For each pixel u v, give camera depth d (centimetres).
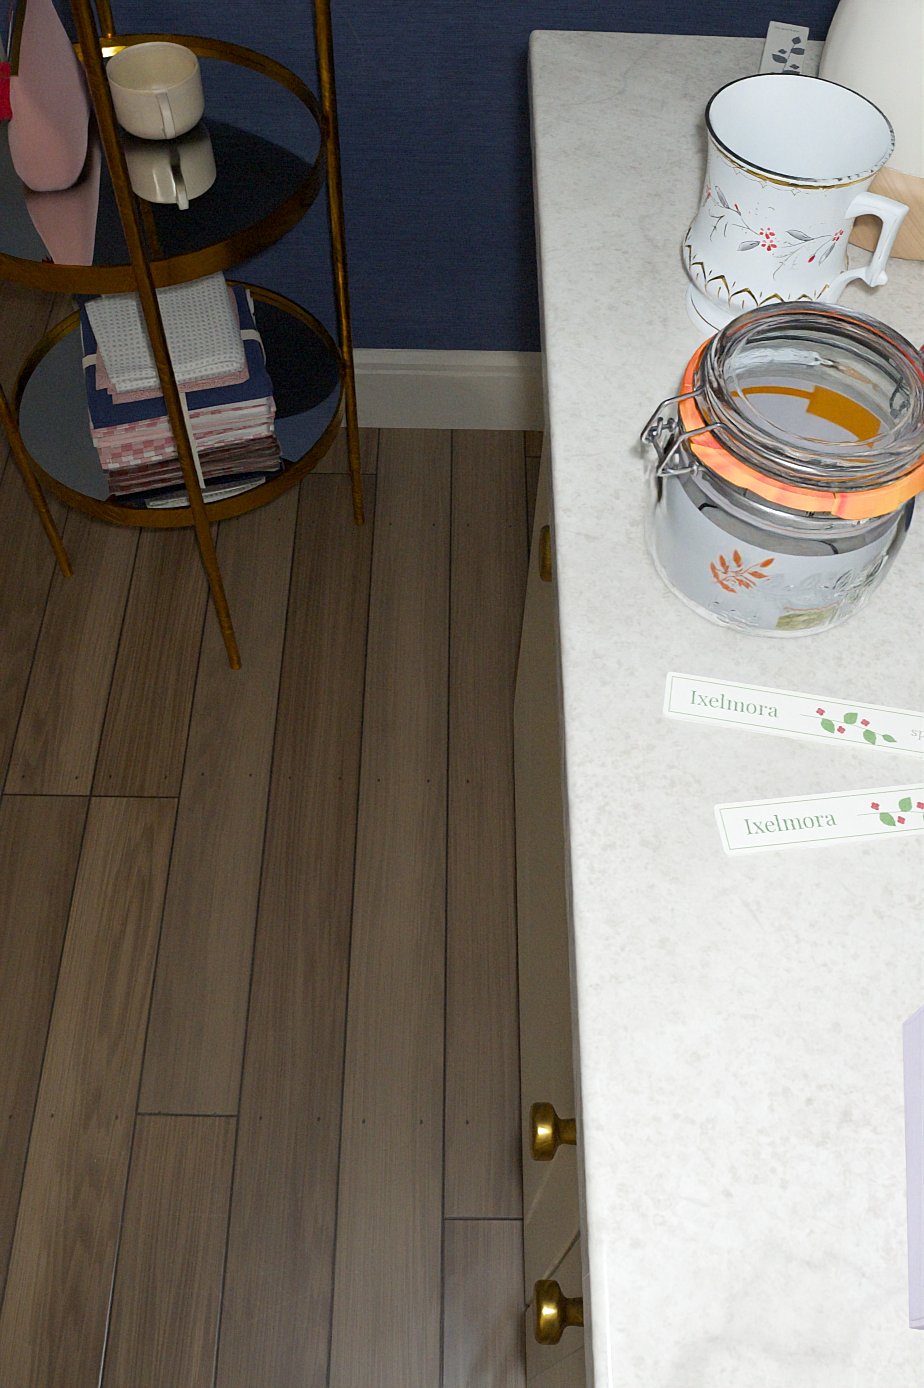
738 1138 38.9
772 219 52.2
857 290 61.8
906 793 45.8
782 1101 39.6
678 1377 35.1
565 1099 73.8
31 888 138.7
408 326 164.9
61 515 168.9
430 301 161.3
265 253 154.7
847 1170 38.4
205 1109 125.9
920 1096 38.2
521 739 120.3
